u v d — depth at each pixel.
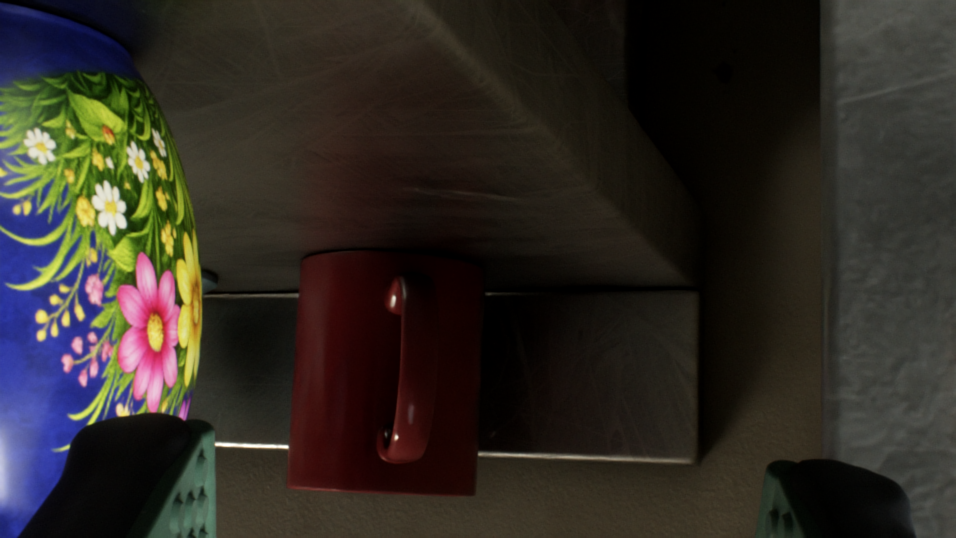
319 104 0.314
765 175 0.587
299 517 0.637
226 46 0.274
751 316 0.578
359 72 0.287
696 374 0.564
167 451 0.118
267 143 0.353
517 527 0.598
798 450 0.561
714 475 0.572
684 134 0.604
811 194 0.579
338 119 0.326
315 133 0.341
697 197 0.596
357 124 0.330
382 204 0.426
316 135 0.343
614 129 0.412
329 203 0.428
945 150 0.176
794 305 0.573
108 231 0.241
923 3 0.181
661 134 0.607
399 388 0.463
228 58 0.282
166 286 0.253
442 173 0.379
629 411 0.569
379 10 0.249
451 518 0.610
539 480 0.598
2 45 0.243
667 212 0.498
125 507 0.109
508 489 0.603
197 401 0.645
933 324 0.173
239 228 0.479
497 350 0.595
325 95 0.306
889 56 0.181
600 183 0.394
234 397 0.638
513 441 0.585
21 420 0.227
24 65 0.242
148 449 0.117
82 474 0.115
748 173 0.590
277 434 0.626
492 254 0.511
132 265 0.245
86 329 0.234
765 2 0.601
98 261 0.238
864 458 0.173
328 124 0.331
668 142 0.606
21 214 0.230
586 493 0.590
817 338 0.567
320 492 0.635
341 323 0.508
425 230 0.467
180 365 0.259
